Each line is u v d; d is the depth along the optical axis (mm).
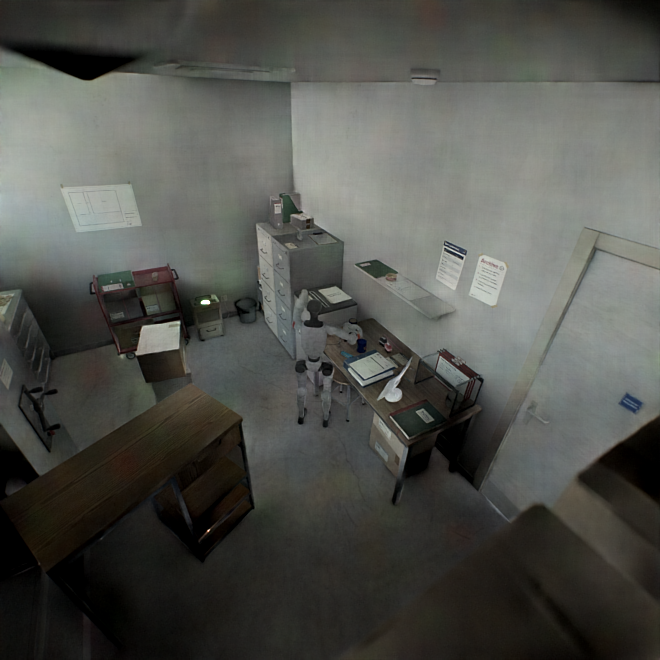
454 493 2826
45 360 3672
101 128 3238
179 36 140
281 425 3336
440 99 2221
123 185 3538
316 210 4044
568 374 1958
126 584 2231
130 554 2375
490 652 227
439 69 1208
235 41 719
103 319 4095
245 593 2214
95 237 3646
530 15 394
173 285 3971
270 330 4649
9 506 1627
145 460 1855
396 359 3004
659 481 335
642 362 1636
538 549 281
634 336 1637
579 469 2046
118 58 169
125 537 2462
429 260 2671
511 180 1956
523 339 2146
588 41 542
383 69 1323
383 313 3394
